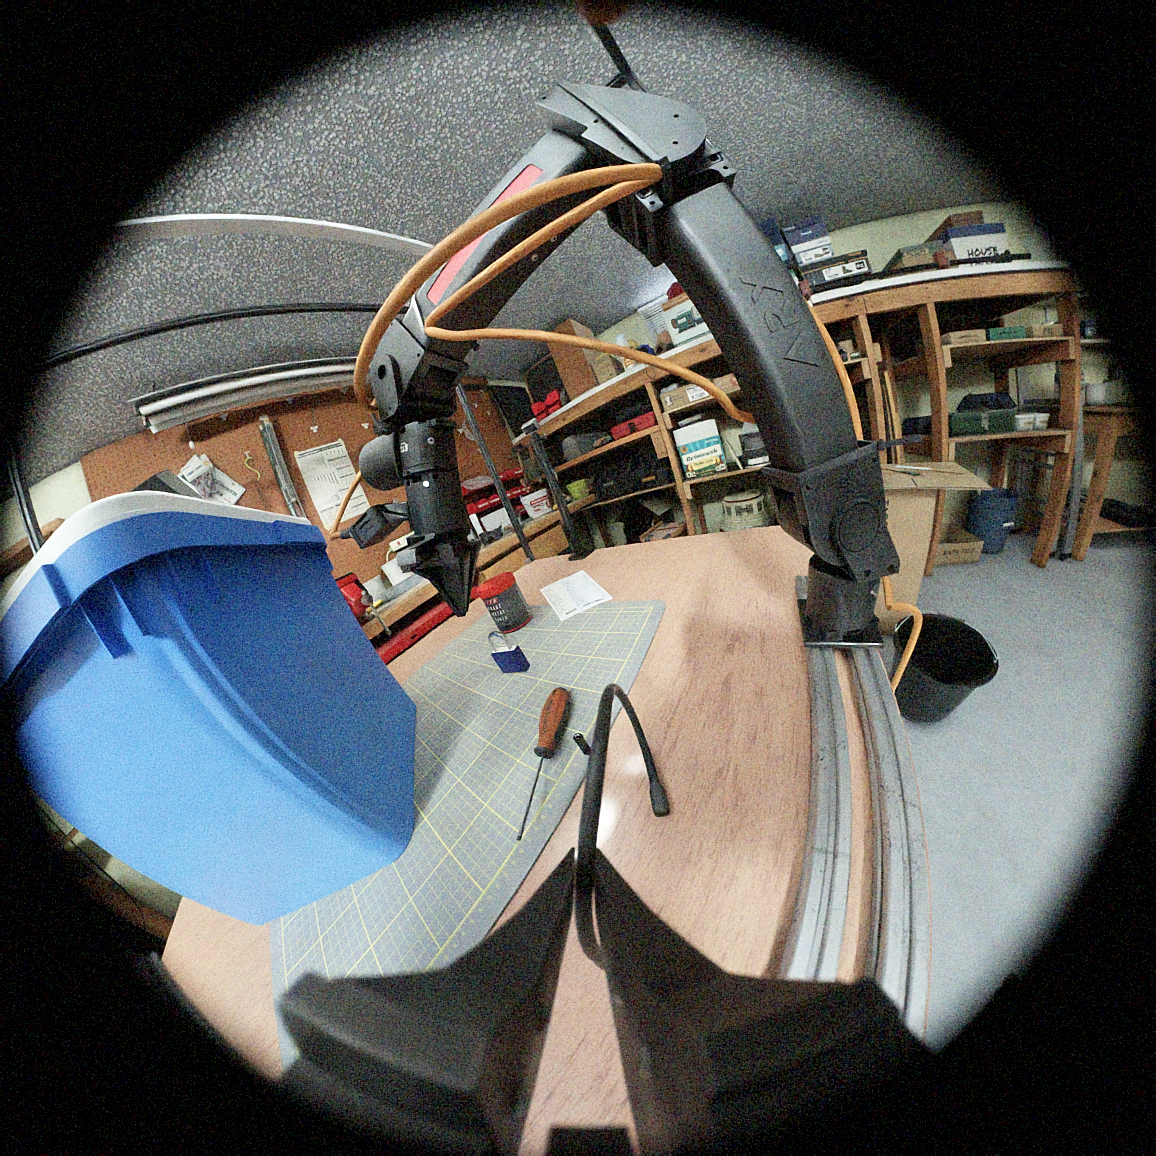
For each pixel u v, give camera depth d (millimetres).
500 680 333
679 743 172
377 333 69
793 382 93
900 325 526
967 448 572
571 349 1274
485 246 89
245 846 57
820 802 80
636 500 1772
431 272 54
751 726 156
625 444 1567
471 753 227
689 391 1110
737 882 77
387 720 232
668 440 1314
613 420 1915
